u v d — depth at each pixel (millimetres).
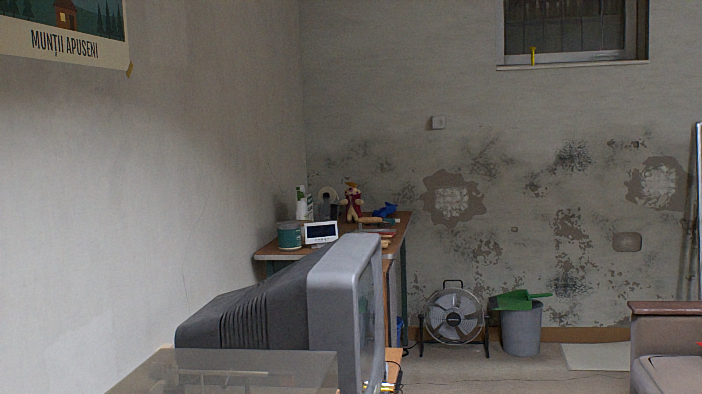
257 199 2936
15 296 1318
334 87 3812
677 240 3626
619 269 3696
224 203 2519
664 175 3591
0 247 1278
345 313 1355
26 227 1357
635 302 2549
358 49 3761
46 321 1416
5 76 1301
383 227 3292
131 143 1806
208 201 2358
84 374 1556
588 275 3727
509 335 3612
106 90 1681
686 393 2103
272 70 3217
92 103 1614
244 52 2793
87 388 1567
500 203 3751
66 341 1487
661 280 3668
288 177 3483
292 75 3610
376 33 3733
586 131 3625
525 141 3684
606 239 3685
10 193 1310
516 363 3509
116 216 1719
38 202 1398
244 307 1470
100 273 1636
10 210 1309
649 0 3487
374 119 3800
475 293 3843
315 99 3839
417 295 3899
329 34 3776
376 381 1668
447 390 3208
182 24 2160
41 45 1413
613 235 3688
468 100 3703
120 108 1750
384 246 2756
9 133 1310
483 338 3857
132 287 1795
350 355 1365
